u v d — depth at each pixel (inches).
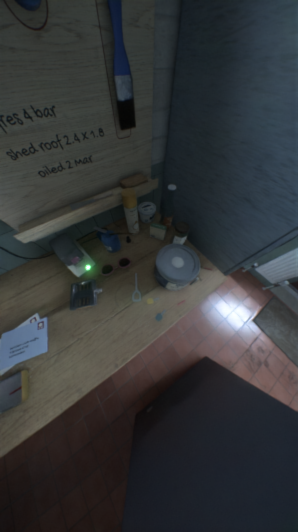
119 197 17.79
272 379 37.48
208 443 17.39
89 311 16.65
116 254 21.30
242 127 11.09
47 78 9.07
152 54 11.07
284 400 34.82
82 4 7.52
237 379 24.84
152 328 15.55
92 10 7.88
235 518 9.95
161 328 15.54
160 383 37.78
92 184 17.21
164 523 12.01
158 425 25.76
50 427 32.72
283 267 41.71
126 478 28.10
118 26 8.33
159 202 29.17
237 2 7.61
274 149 10.13
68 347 14.55
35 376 13.12
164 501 13.84
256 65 8.55
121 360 13.91
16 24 6.89
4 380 12.82
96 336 15.14
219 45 9.45
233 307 49.06
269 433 14.39
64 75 9.40
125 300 17.36
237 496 11.18
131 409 34.81
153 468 18.26
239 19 7.97
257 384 37.02
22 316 16.31
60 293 17.92
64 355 14.14
